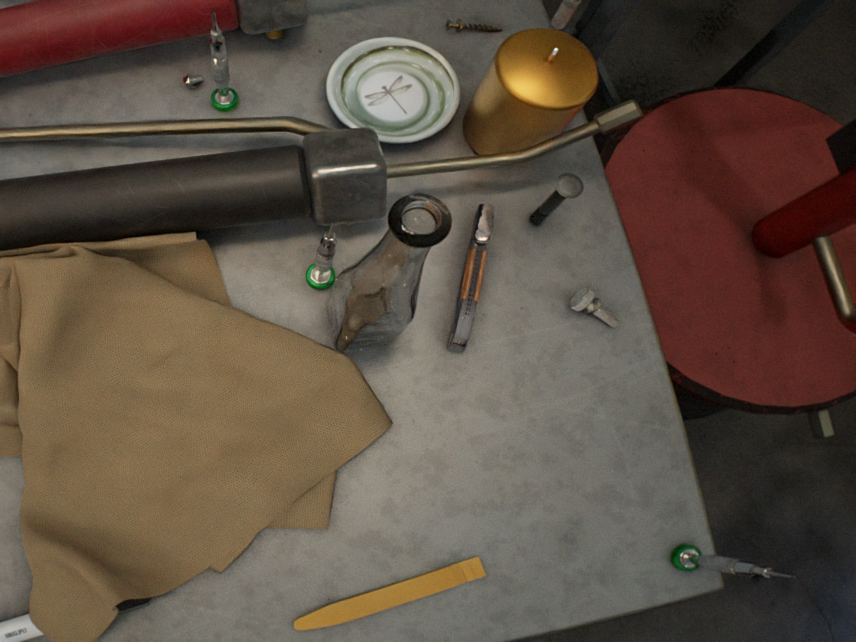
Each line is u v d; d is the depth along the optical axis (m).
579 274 0.595
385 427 0.549
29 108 0.636
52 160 0.622
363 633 0.518
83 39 0.598
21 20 0.591
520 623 0.519
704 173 0.820
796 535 1.347
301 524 0.536
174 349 0.572
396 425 0.562
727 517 1.360
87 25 0.592
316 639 0.516
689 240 0.797
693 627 1.300
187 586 0.527
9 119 0.633
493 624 0.519
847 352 0.760
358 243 0.602
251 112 0.635
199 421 0.553
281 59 0.650
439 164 0.565
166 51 0.652
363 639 0.516
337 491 0.548
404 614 0.521
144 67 0.647
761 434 1.406
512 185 0.617
